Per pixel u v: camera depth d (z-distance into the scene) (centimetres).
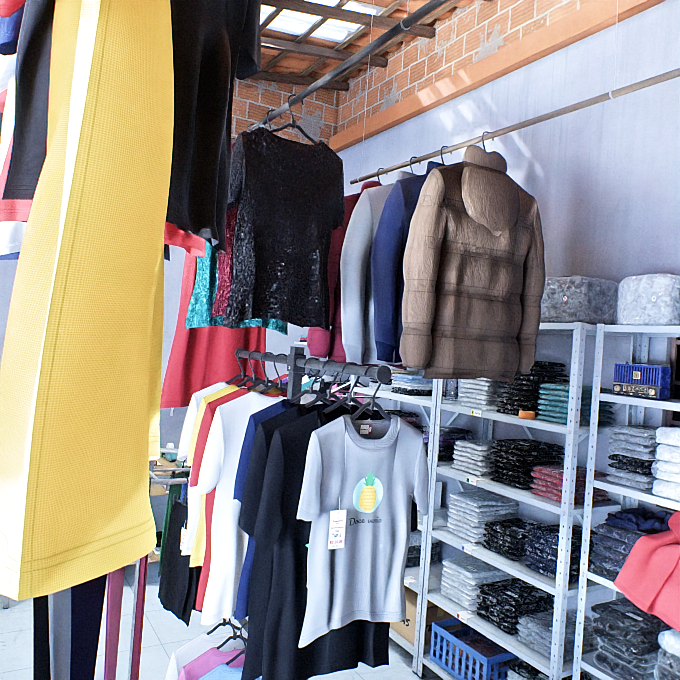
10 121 149.6
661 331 242.4
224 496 182.1
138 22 42.5
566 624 289.5
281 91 532.2
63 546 40.3
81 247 40.8
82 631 235.7
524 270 217.8
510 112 371.2
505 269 207.1
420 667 341.4
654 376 250.1
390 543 147.7
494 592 309.3
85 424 41.3
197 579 252.4
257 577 153.6
